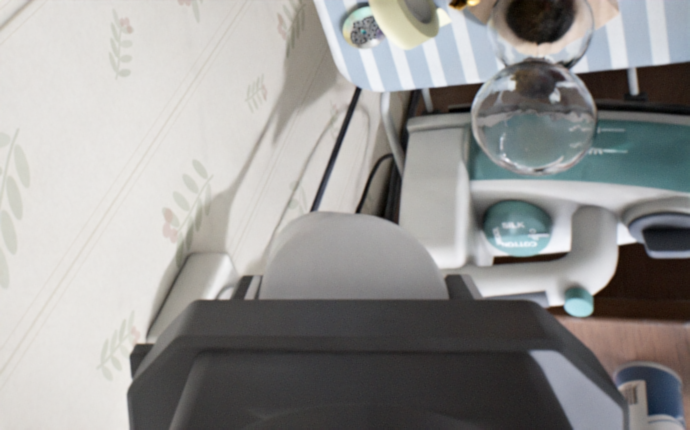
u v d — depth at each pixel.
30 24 0.422
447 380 0.165
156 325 0.484
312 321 0.192
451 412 0.153
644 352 0.647
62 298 0.421
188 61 0.563
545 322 0.183
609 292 0.680
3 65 0.401
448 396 0.158
